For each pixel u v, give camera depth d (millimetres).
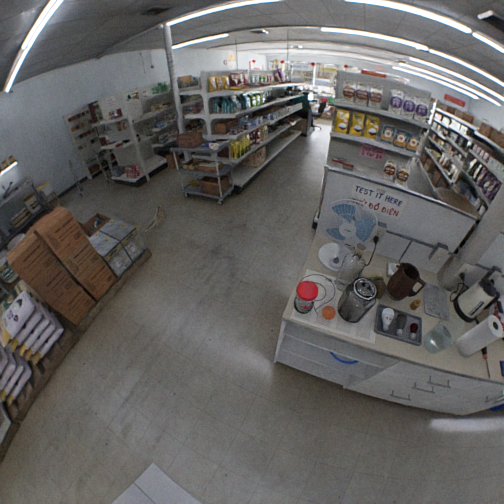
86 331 1718
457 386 694
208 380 1480
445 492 556
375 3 1220
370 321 858
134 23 1919
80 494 648
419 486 695
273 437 1174
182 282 2151
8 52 688
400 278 839
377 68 7918
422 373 746
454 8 602
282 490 894
